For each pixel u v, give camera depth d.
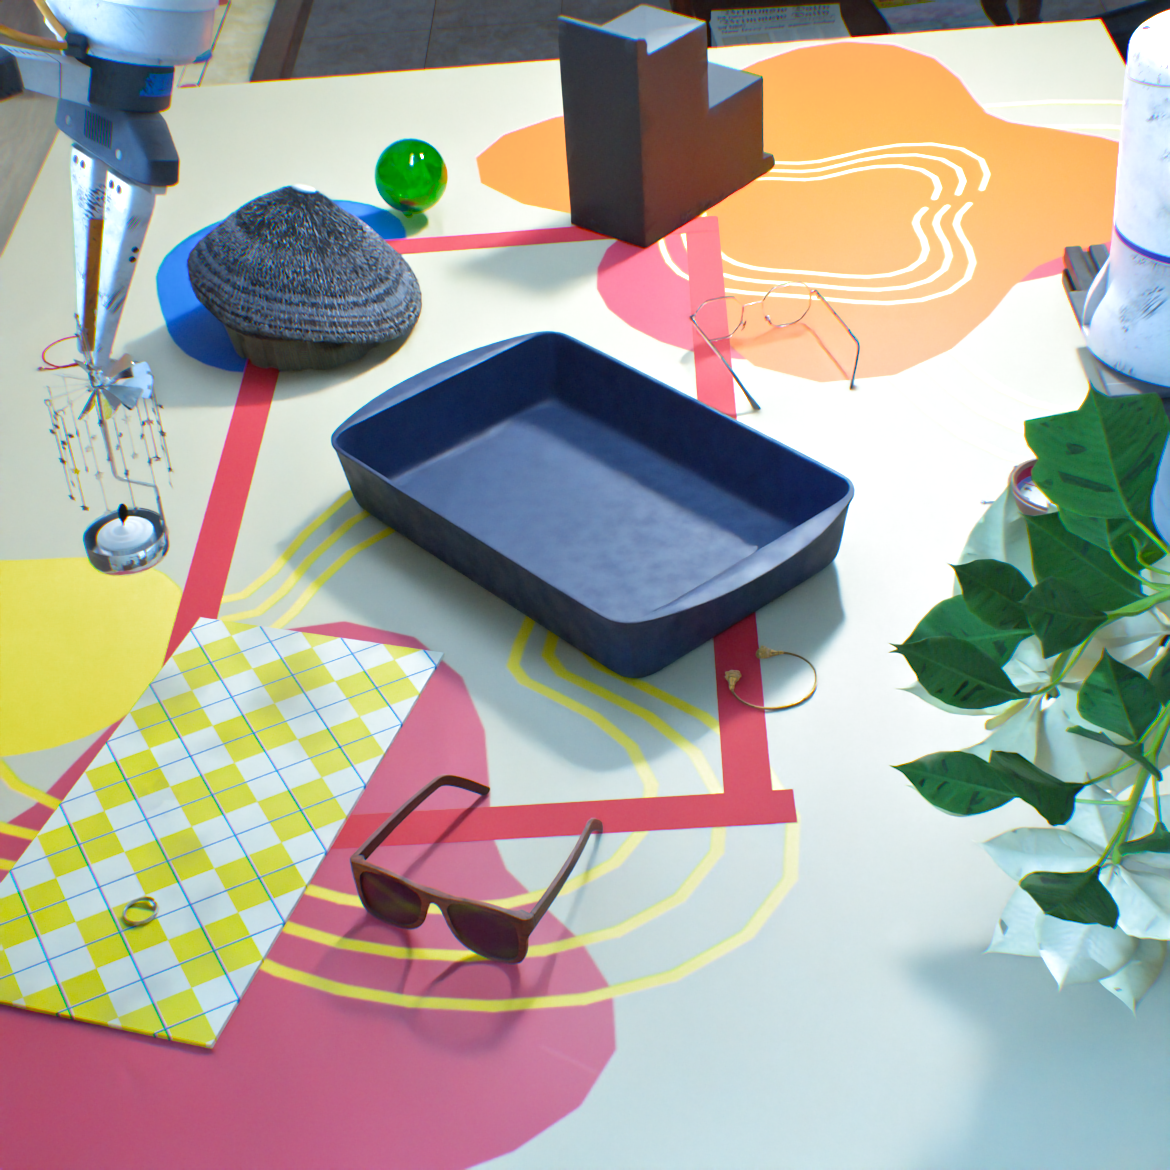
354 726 1.640
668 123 2.199
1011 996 1.374
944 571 1.749
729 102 2.270
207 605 1.790
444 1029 1.388
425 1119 1.329
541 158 2.449
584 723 1.628
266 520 1.887
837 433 1.930
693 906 1.461
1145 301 1.850
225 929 1.472
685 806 1.543
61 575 1.843
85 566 1.851
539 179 2.405
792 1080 1.332
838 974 1.400
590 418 1.971
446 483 1.906
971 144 2.392
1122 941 1.329
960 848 1.487
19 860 1.546
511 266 2.240
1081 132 2.395
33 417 2.064
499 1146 1.308
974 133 2.414
